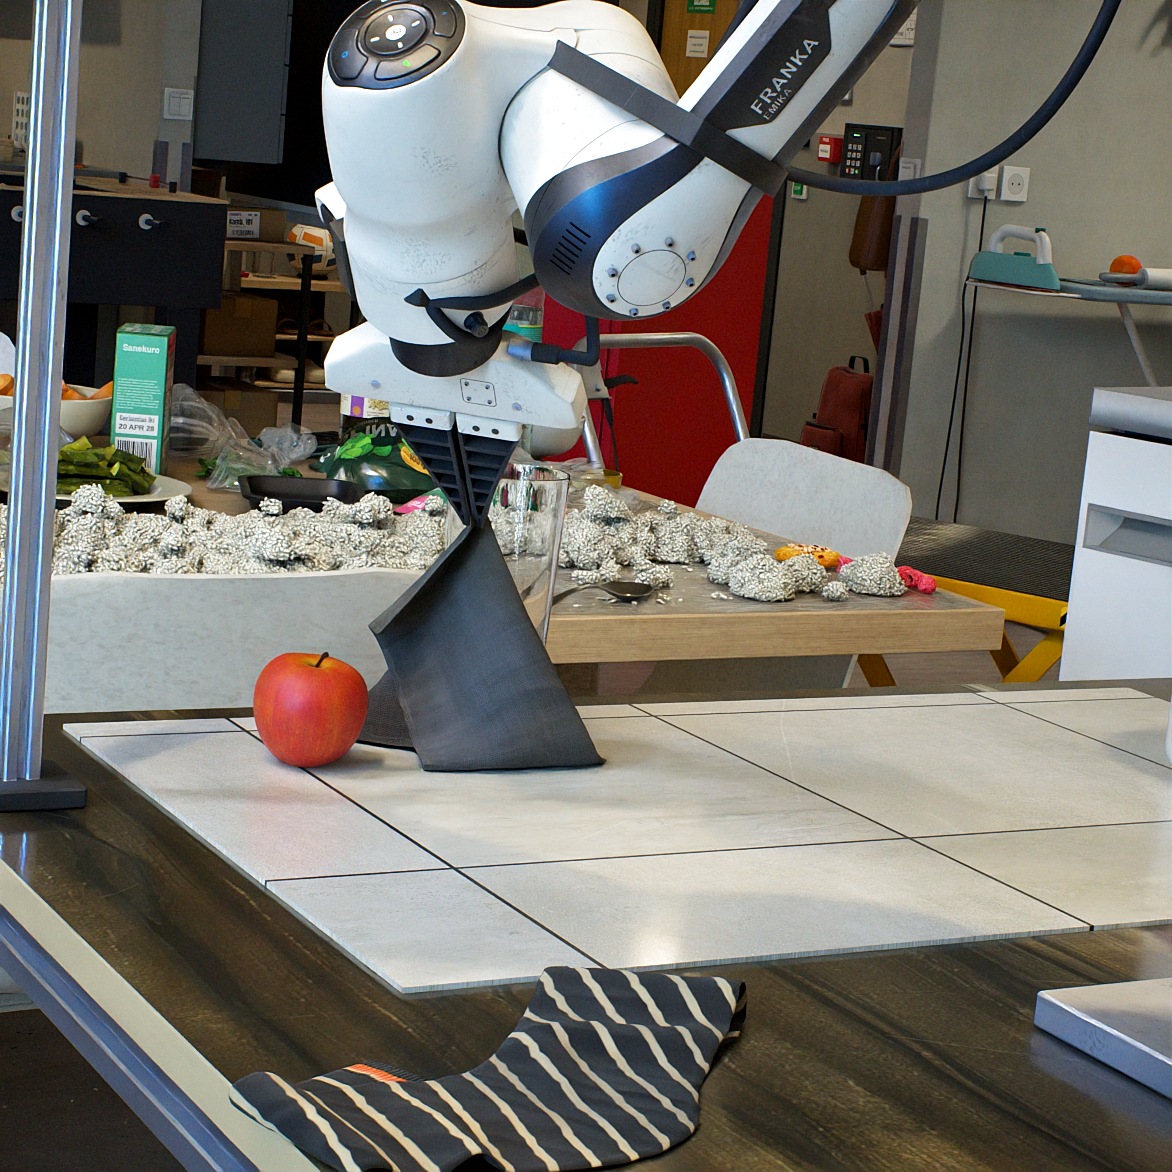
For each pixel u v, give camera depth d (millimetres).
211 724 1600
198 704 2044
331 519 2482
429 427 1505
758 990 1211
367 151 1298
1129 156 6761
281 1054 1077
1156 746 1777
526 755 1546
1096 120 6684
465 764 1535
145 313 7226
